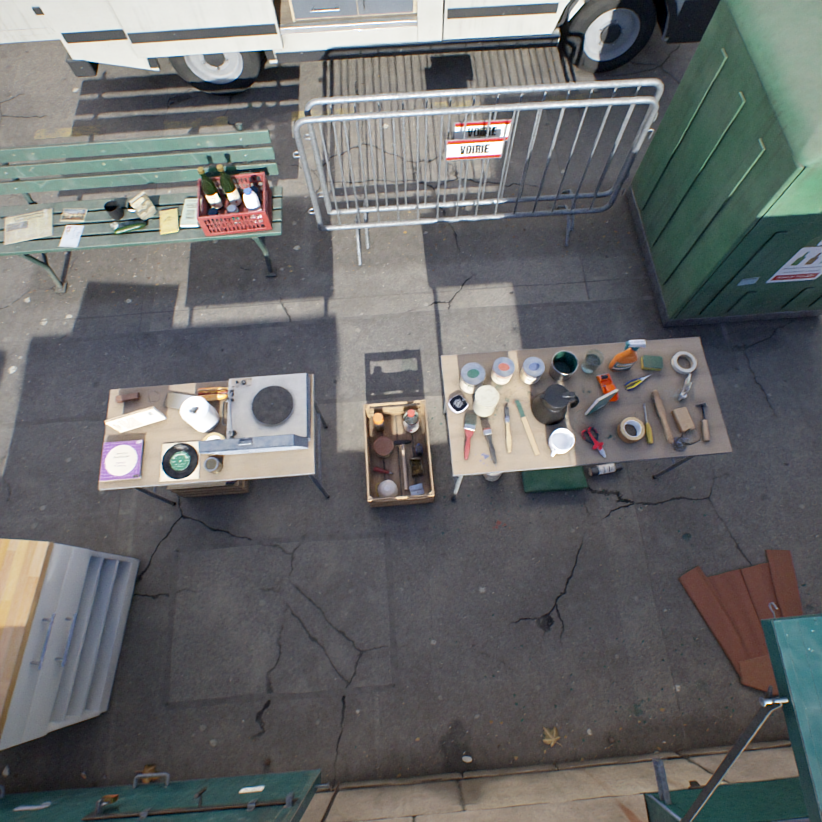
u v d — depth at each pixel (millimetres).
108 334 3635
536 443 2556
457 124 3156
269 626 2983
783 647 1143
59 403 3461
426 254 3840
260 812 1784
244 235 3370
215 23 3754
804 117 2302
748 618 2961
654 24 4096
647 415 2601
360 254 3769
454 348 3577
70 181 3361
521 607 3008
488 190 4039
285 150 4193
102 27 3761
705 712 2814
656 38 4617
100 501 3235
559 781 2499
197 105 4372
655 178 3529
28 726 2187
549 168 4111
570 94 4386
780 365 3517
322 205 4001
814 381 3475
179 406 2668
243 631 2975
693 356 2683
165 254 3859
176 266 3822
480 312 3671
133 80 4481
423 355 3561
